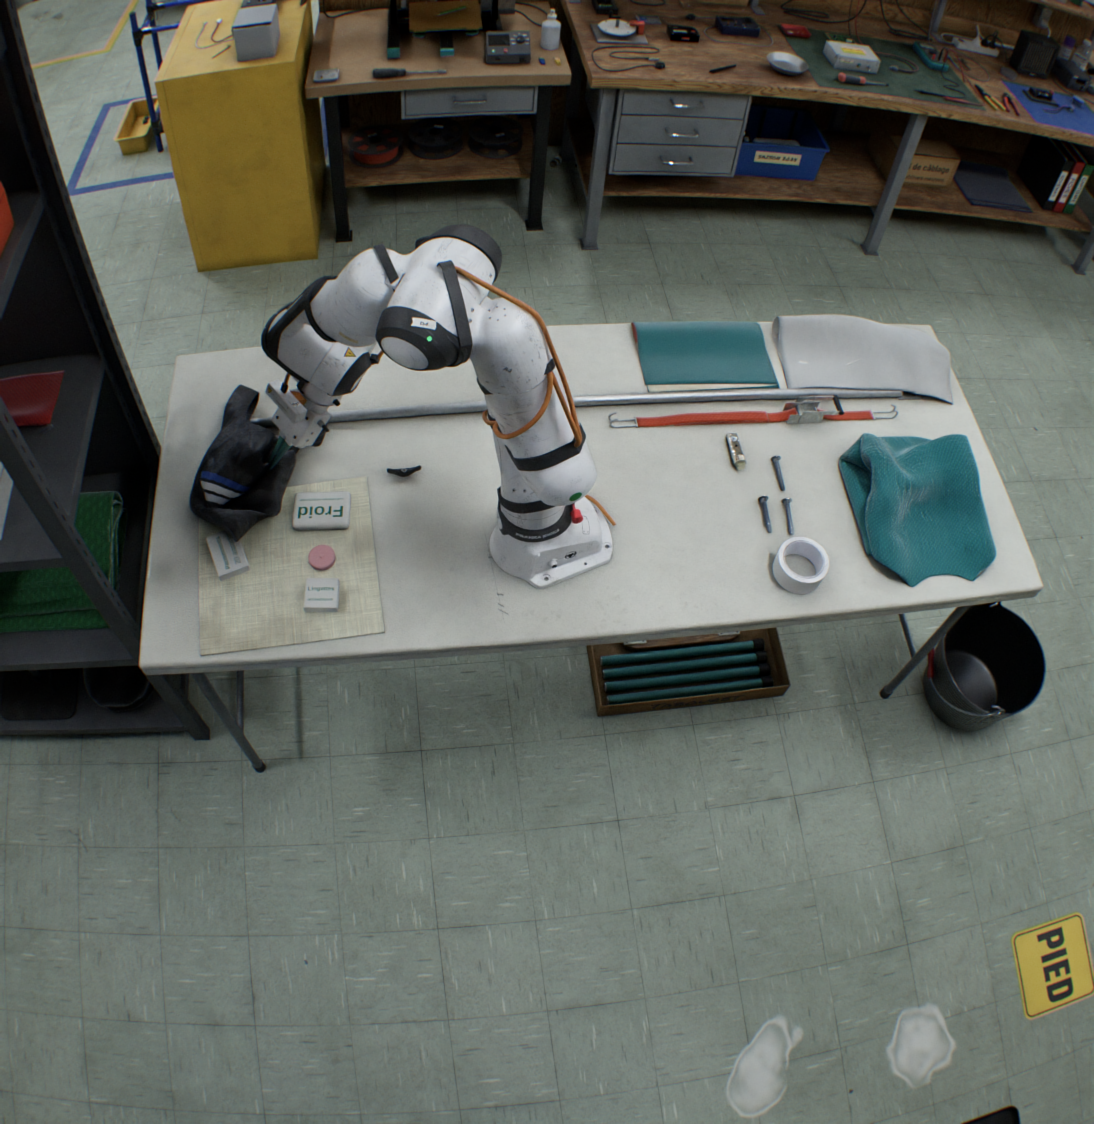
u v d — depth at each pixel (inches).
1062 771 92.38
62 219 56.14
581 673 95.97
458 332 46.05
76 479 61.72
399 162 124.87
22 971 74.16
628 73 102.99
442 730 91.83
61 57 160.98
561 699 94.36
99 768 86.41
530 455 54.39
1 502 58.72
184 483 70.21
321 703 92.34
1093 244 133.46
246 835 84.57
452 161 125.46
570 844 86.64
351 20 112.72
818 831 88.34
